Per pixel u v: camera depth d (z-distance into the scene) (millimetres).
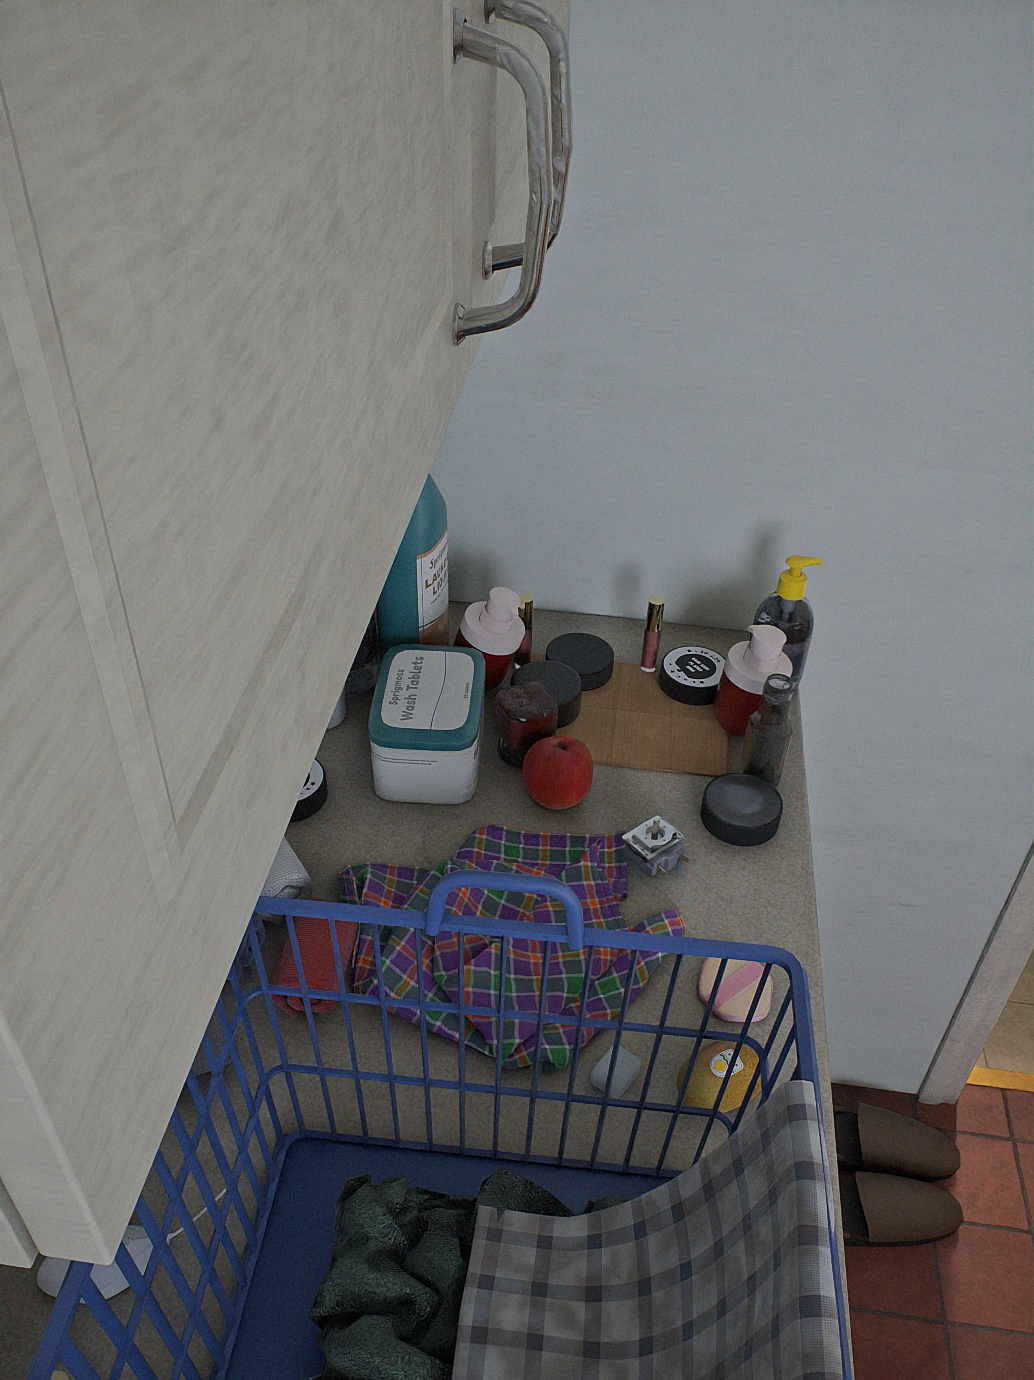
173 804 271
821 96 999
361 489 410
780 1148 619
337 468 382
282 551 329
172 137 227
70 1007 230
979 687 1373
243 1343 744
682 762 1178
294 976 904
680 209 1074
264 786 343
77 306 201
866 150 1021
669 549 1310
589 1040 928
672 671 1251
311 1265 783
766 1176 630
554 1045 904
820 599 1325
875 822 1536
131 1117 268
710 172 1050
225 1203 735
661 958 975
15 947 205
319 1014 940
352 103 348
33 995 214
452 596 1394
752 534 1283
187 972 294
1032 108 983
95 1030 243
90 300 205
